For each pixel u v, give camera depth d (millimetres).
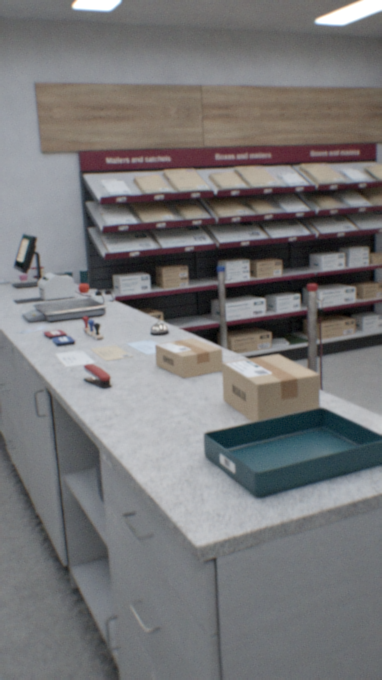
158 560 1462
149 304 5560
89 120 5062
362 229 5804
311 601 1324
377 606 1407
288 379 1747
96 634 2354
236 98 5534
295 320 6210
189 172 5297
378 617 1414
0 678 2164
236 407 1875
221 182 5242
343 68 5934
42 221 5080
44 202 5059
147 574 1556
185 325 5363
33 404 2733
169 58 5253
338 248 6259
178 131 5376
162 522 1398
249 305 5517
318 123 5908
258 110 5639
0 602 2568
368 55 6017
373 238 6385
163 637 1509
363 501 1332
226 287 5836
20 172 4944
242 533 1221
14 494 3487
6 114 4826
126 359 2505
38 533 3074
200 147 5482
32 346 2799
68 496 2547
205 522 1266
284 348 5692
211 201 5382
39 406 2605
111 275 5372
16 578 2723
